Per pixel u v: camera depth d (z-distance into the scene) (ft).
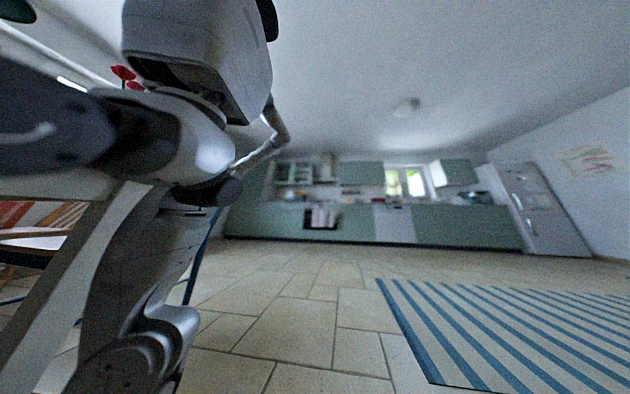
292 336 1.703
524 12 3.241
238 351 1.502
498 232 6.410
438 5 3.167
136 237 0.656
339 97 5.691
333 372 1.324
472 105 5.927
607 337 1.788
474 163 9.809
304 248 6.208
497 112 6.280
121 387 0.487
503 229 6.434
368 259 4.843
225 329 1.782
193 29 0.551
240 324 1.868
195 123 0.526
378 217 7.311
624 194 5.021
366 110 6.353
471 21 3.410
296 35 3.758
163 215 0.718
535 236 6.010
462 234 6.566
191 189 0.739
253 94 0.916
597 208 5.561
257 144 9.709
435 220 6.945
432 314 2.135
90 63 3.952
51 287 0.827
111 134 0.346
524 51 3.989
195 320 0.697
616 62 4.206
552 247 5.792
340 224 7.391
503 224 6.514
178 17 0.536
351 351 1.532
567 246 5.748
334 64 4.455
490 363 1.429
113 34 3.834
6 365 0.708
